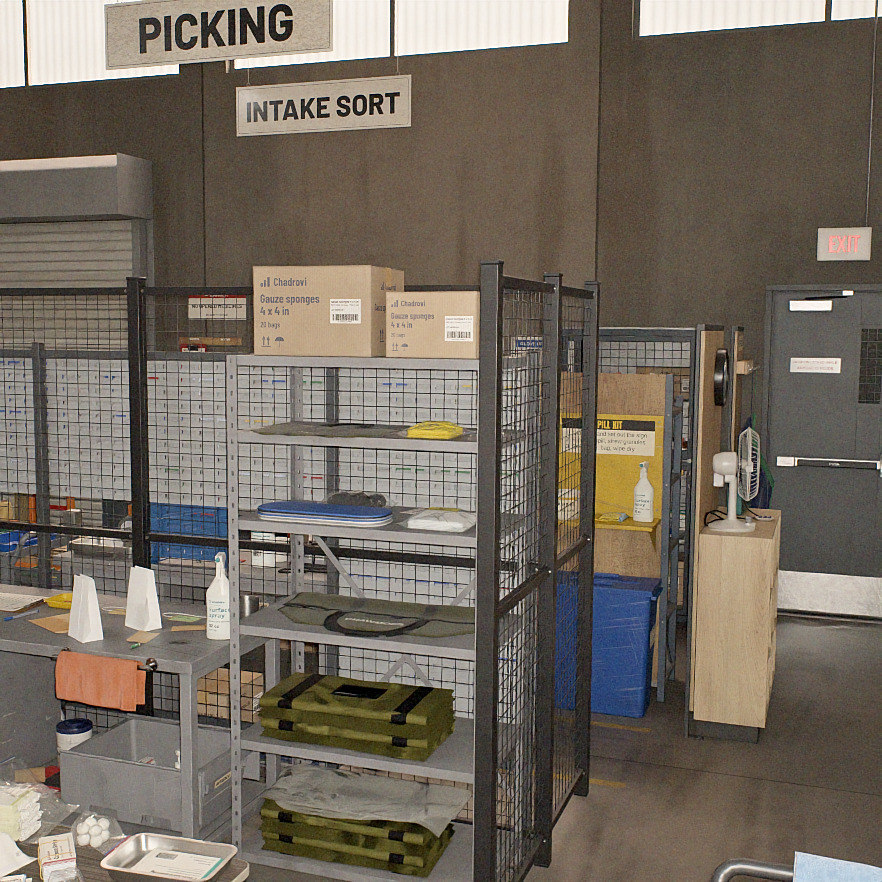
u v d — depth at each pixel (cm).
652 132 716.0
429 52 773.3
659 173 716.9
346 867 351.0
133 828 368.3
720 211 706.3
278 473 408.7
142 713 426.8
